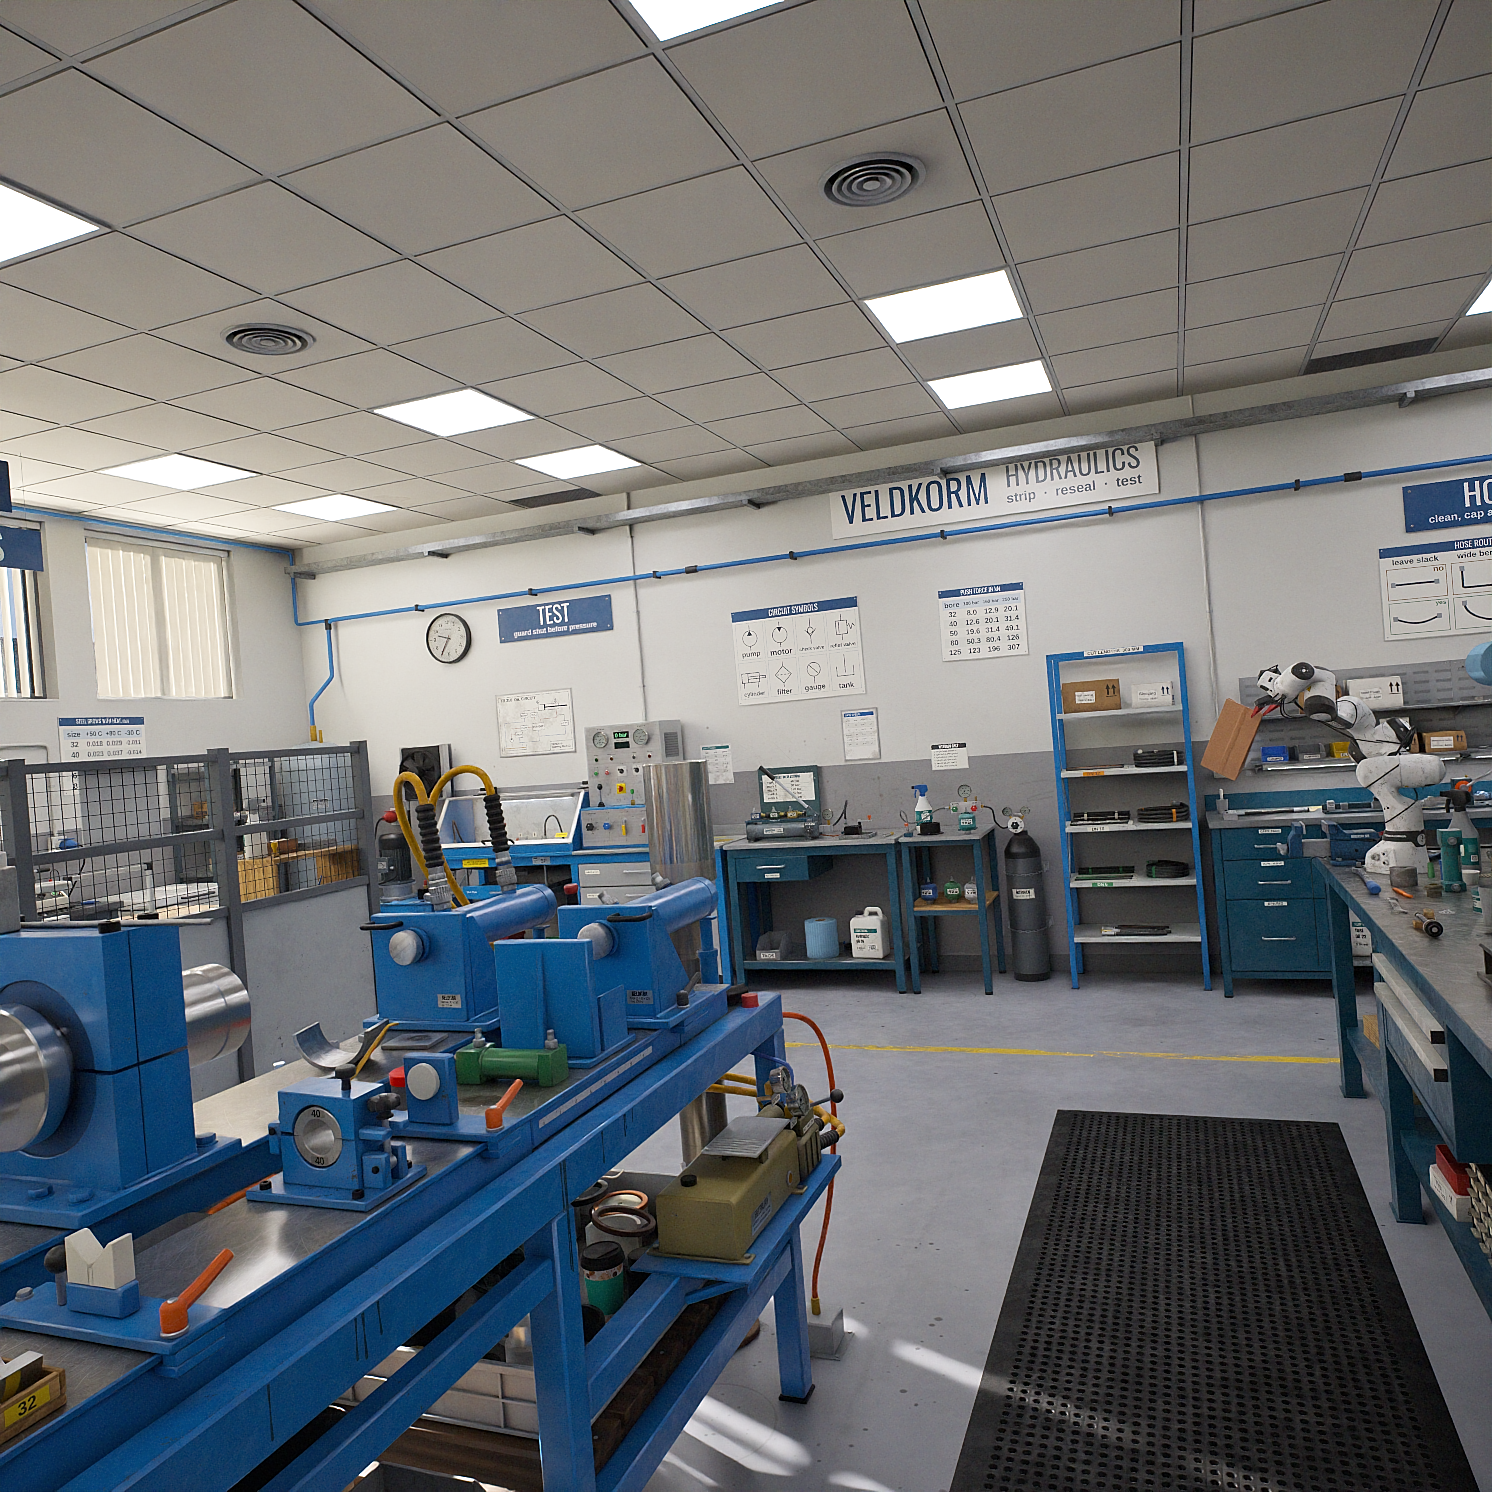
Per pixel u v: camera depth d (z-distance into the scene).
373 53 2.604
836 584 6.895
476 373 4.847
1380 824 5.351
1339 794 5.903
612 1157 1.802
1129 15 2.686
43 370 4.405
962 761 6.639
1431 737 5.599
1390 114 3.257
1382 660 5.832
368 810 5.360
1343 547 5.882
